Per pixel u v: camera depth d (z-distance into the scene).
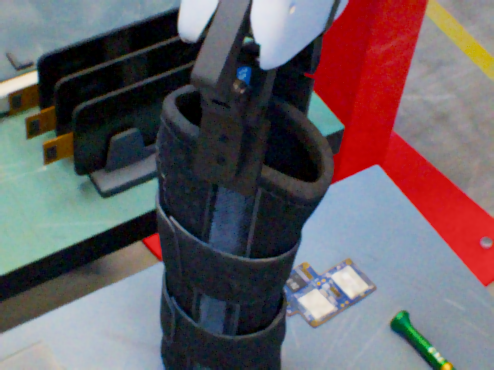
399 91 1.521
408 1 1.375
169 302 0.647
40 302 1.635
